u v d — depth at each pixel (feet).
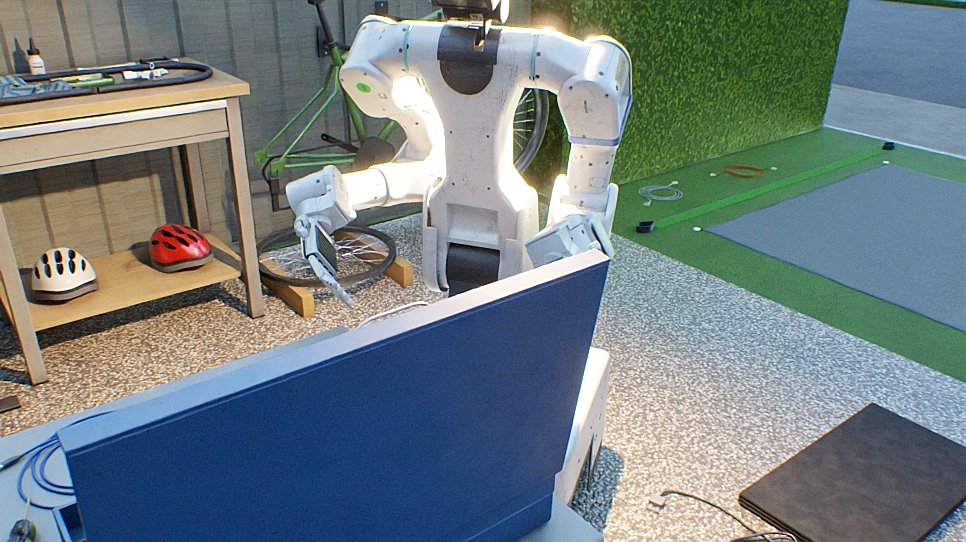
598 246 3.272
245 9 9.739
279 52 10.221
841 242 11.764
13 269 7.541
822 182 14.280
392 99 4.983
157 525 1.887
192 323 9.293
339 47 9.487
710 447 7.318
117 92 7.746
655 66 13.431
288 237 11.290
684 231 12.079
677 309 9.776
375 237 11.704
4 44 8.324
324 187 4.693
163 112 7.771
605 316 9.587
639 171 14.190
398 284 10.299
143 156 9.653
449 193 5.080
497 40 4.469
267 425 1.950
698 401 7.987
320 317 9.467
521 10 12.447
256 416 1.912
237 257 9.588
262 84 10.256
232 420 1.870
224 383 1.852
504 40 4.473
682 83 14.061
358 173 5.187
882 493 6.597
